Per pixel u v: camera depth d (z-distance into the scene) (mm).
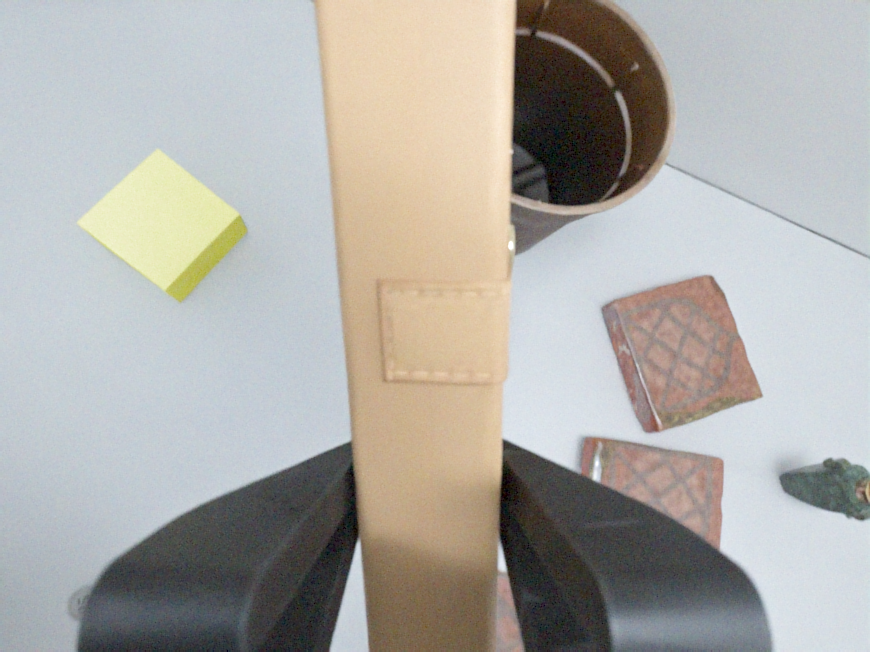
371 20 79
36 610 372
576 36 387
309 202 459
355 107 84
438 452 105
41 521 382
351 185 88
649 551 75
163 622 64
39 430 392
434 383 99
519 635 401
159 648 64
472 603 117
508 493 116
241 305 434
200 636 64
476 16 78
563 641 99
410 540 113
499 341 95
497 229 89
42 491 385
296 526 82
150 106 449
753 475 490
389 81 82
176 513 398
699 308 480
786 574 479
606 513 88
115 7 458
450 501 108
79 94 440
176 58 460
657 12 386
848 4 336
